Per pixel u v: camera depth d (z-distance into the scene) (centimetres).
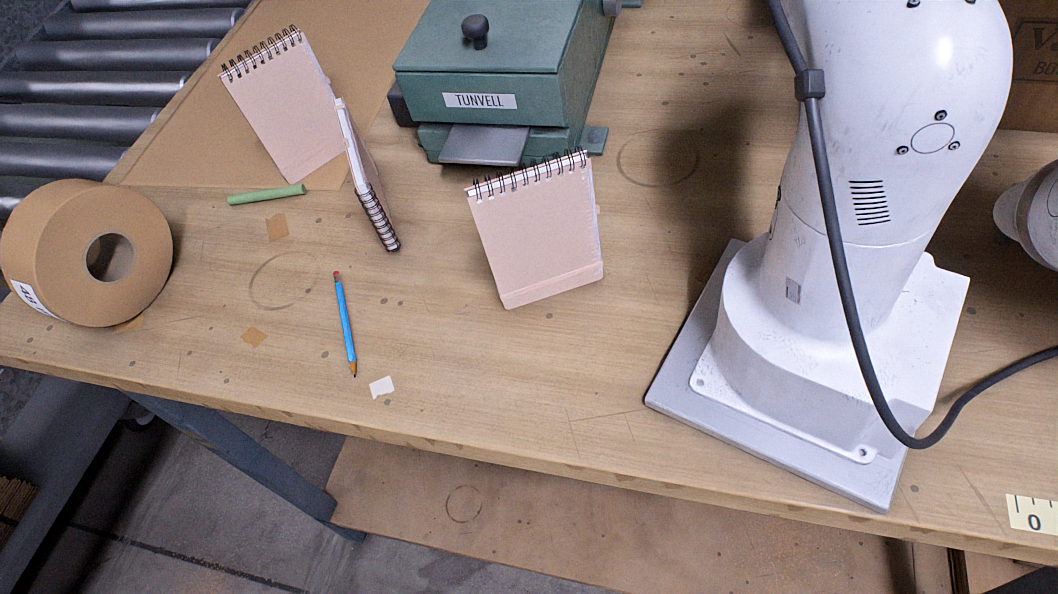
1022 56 51.2
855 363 37.0
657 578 105.4
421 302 56.0
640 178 60.6
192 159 74.2
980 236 50.8
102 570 140.4
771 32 70.8
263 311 58.4
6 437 147.8
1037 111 54.6
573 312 52.8
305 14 90.4
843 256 26.4
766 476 42.5
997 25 22.7
